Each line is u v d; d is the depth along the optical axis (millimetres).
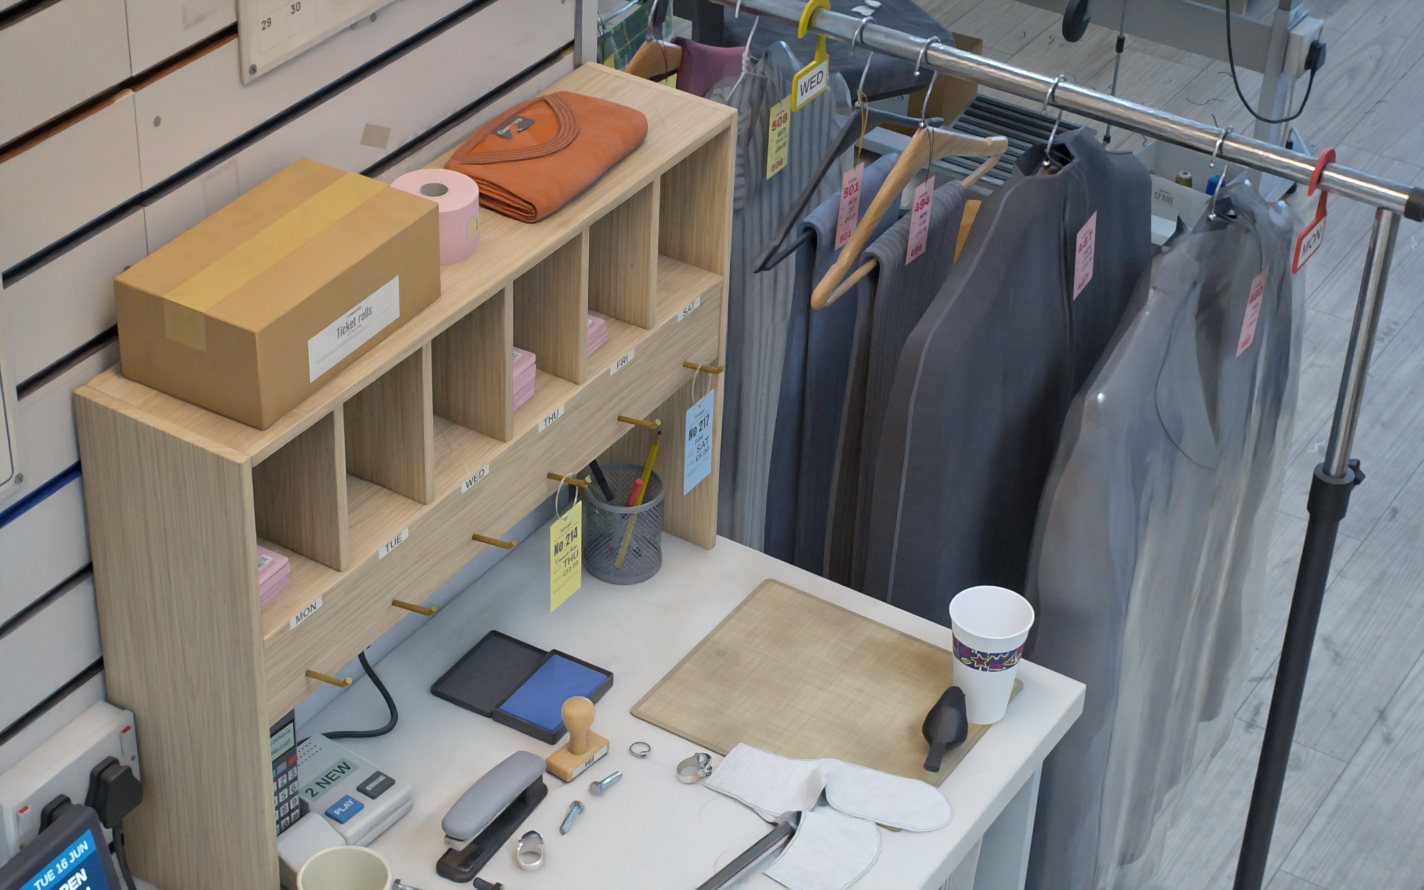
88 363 2119
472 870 2409
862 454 3006
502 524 2425
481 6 2433
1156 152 5384
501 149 2401
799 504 3099
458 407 2396
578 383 2466
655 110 2535
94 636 2247
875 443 3012
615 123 2449
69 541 2174
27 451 2091
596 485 2875
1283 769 2993
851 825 2464
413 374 2233
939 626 2740
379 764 2532
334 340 2119
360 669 2639
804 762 2547
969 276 2707
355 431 2307
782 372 2979
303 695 2229
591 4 2590
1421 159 5551
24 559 2133
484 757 2547
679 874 2427
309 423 2097
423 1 2348
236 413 2077
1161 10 5221
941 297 2713
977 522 2832
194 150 2144
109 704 2277
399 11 2322
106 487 2143
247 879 2299
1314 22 5045
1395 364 4893
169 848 2343
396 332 2196
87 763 2235
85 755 2228
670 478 2809
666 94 2563
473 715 2596
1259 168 2645
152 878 2381
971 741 2589
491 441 2387
